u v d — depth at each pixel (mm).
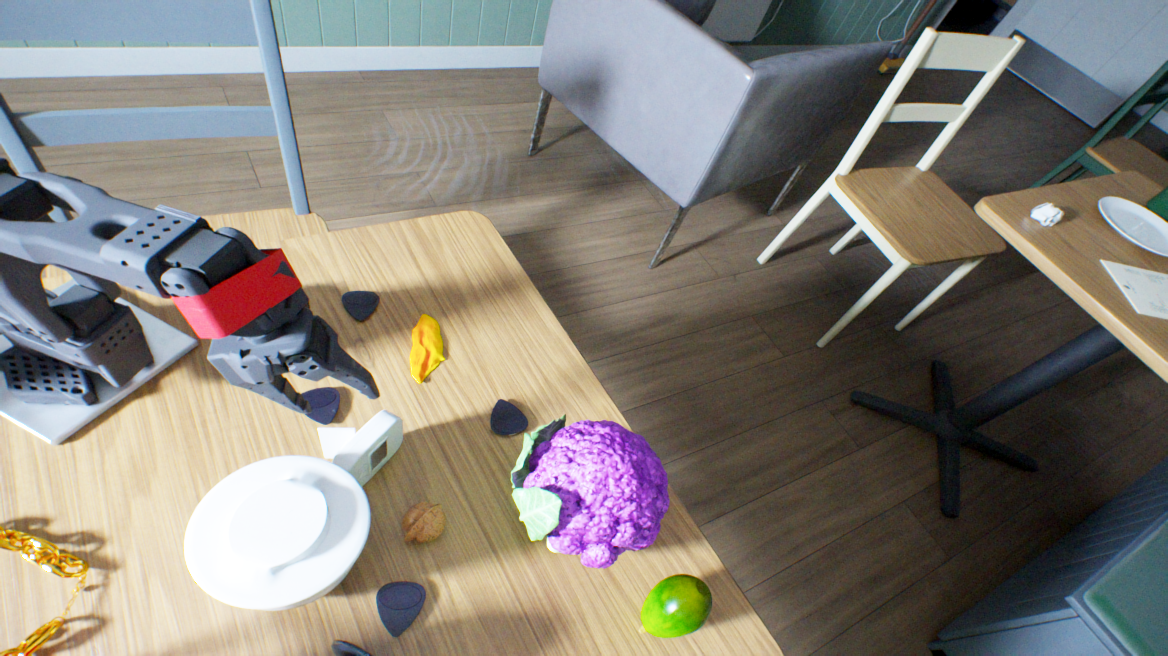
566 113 2364
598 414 667
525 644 508
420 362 642
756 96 1425
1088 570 1234
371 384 462
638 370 1667
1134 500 1599
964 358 2061
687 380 1689
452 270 742
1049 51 3829
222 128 949
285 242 703
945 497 1631
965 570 1538
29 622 435
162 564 477
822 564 1446
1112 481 1875
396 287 704
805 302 2028
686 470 1510
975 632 1265
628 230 2024
